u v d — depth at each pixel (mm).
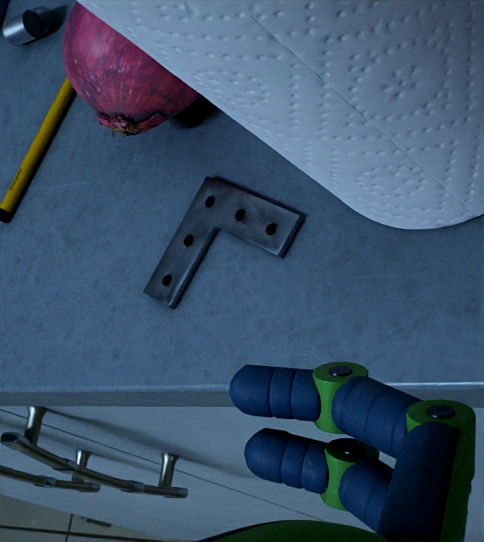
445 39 345
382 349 429
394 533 219
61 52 618
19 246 580
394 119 364
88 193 563
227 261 491
